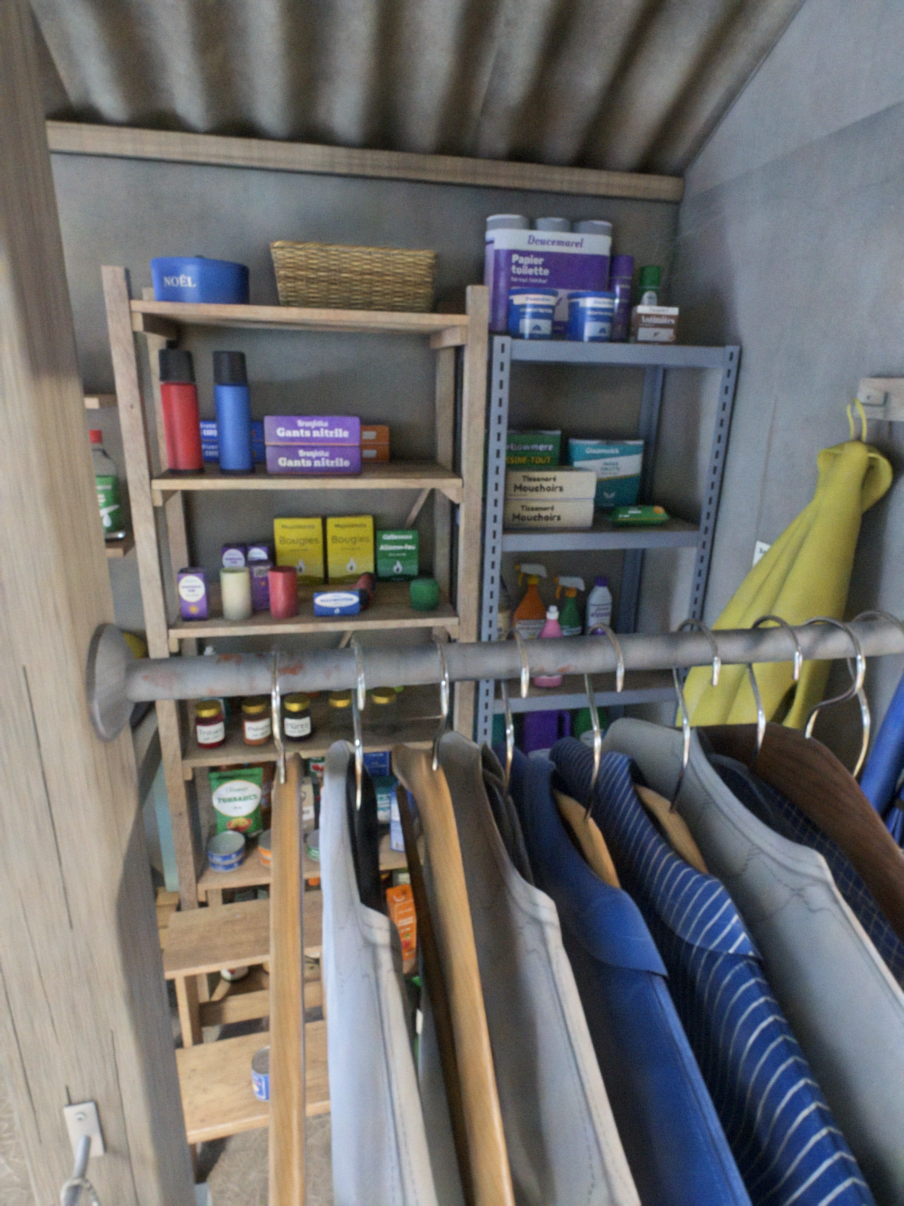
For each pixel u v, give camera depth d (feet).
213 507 6.180
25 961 1.148
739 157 5.282
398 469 5.662
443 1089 2.209
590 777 1.831
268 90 4.987
